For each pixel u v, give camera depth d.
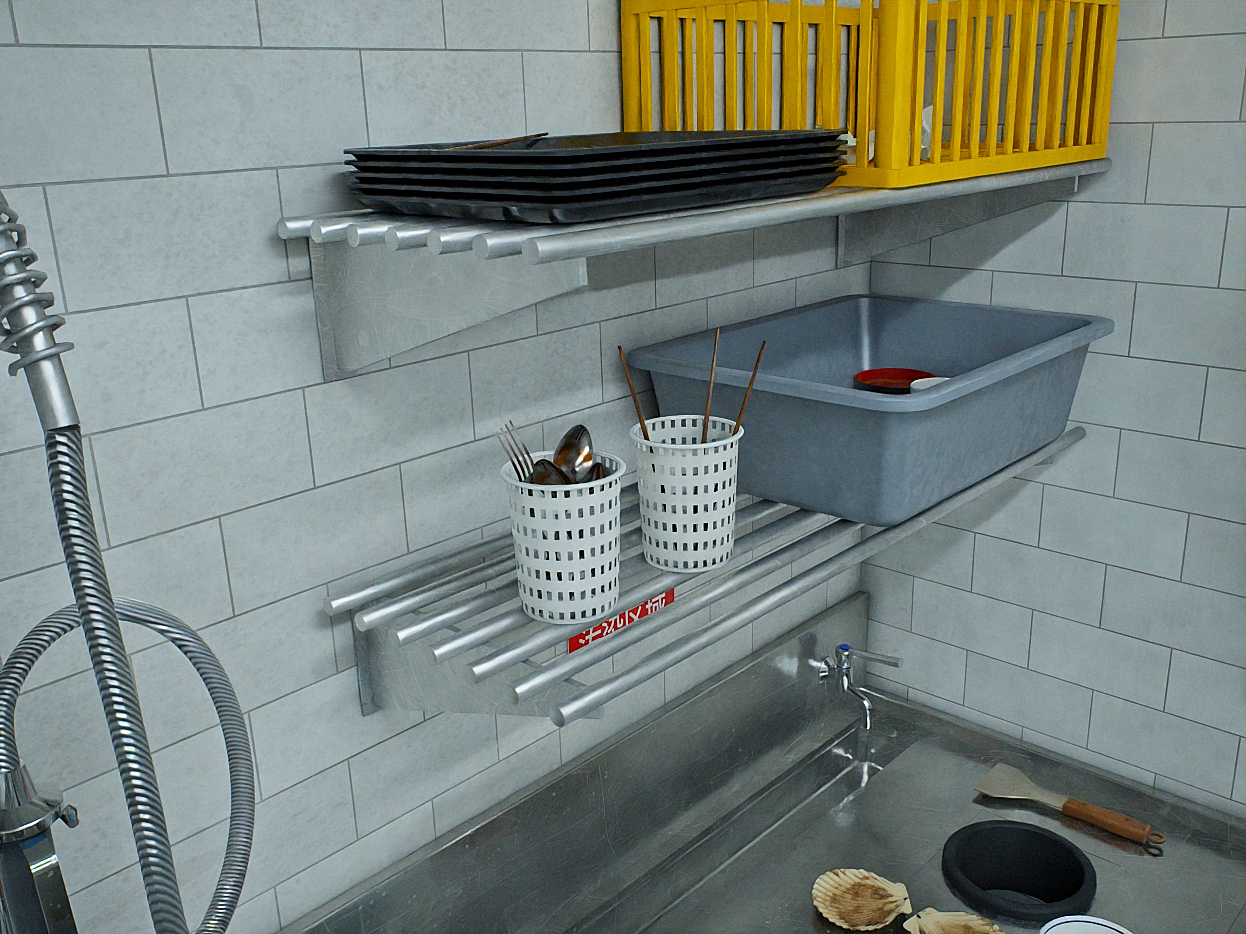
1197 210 1.424
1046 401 1.415
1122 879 1.502
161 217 0.944
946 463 1.253
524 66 1.192
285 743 1.133
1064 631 1.688
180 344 0.977
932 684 1.873
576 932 1.460
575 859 1.470
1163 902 1.458
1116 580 1.614
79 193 0.893
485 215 0.908
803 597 1.800
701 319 1.484
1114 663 1.646
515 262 0.878
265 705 1.108
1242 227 1.394
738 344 1.492
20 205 0.864
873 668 1.948
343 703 1.177
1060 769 1.723
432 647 0.992
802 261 1.625
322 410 1.092
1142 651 1.613
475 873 1.338
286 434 1.068
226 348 1.008
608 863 1.523
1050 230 1.556
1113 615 1.630
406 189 0.947
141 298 0.945
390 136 1.090
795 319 1.579
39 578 0.927
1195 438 1.493
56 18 0.858
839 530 1.242
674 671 1.587
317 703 1.153
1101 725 1.684
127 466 0.963
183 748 1.052
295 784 1.152
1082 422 1.592
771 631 1.750
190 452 1.002
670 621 1.048
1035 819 1.632
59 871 0.756
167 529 1.000
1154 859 1.539
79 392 0.922
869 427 1.169
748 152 0.969
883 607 1.903
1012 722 1.787
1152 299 1.487
